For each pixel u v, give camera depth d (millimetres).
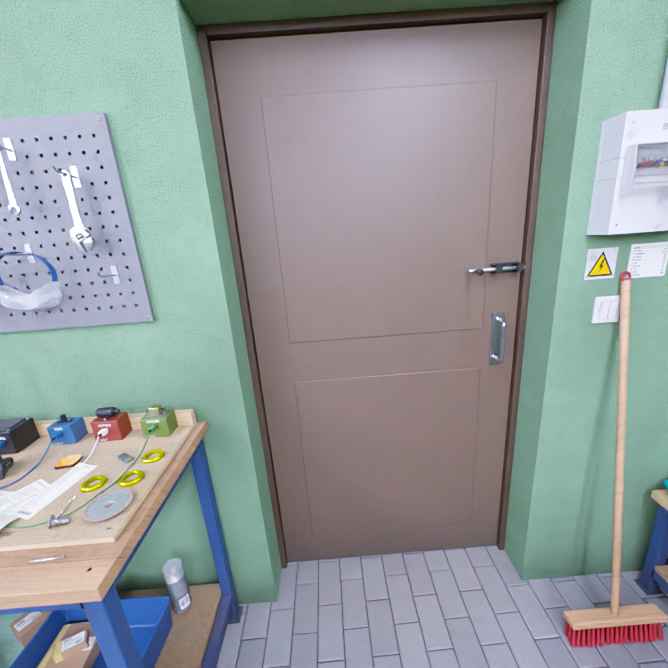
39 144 915
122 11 849
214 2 897
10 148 913
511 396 1386
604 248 1058
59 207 962
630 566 1466
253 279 1221
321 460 1451
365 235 1185
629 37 900
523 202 1174
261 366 1320
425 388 1367
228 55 1023
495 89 1068
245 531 1342
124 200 963
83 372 1126
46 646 1157
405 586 1481
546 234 1126
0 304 1036
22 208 959
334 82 1052
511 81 1067
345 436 1420
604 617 1222
